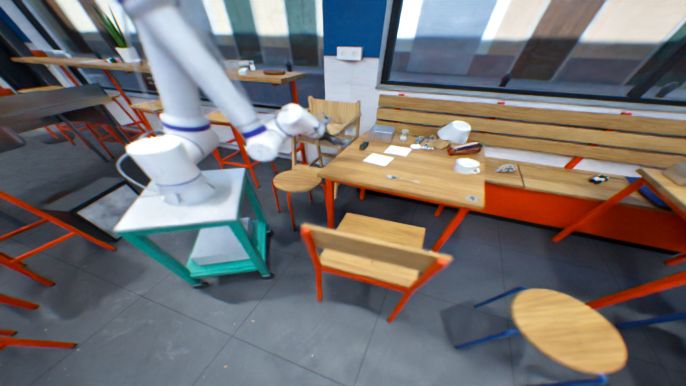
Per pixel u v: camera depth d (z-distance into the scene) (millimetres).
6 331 1074
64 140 2947
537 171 1621
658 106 1309
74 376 974
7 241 1580
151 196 951
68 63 2160
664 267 1450
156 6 498
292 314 1193
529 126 1512
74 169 2380
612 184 1491
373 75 1642
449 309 1221
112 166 2438
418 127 1771
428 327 1146
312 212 1855
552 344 727
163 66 688
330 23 1492
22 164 2457
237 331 1124
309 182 1480
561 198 1459
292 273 1392
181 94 763
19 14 2446
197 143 889
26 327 1131
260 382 963
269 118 2262
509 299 1269
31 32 2551
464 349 1069
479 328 1145
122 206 1584
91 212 1407
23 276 1360
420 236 1090
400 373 992
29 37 2551
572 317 796
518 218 1689
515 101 1474
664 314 1209
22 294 1269
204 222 842
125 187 1584
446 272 1407
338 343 1085
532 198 1527
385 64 1668
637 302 1261
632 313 1212
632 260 1493
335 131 1429
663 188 1000
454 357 1042
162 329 1129
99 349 1056
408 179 1033
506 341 1098
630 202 1336
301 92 5755
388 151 1263
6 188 2093
